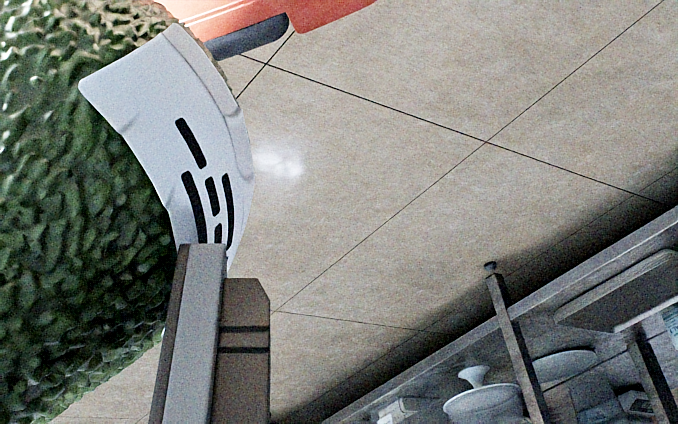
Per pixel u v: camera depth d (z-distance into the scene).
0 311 0.102
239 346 0.110
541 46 1.652
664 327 2.685
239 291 0.119
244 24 0.735
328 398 3.251
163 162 0.121
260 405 0.101
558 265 2.594
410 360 3.068
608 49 1.704
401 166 1.924
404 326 2.771
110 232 0.114
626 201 2.309
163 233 0.121
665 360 3.011
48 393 0.110
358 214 2.074
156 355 2.564
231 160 0.135
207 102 0.132
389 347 2.910
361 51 1.556
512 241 2.382
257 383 0.104
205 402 0.096
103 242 0.113
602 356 2.822
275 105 1.641
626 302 2.350
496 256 2.447
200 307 0.110
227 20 0.727
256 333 0.112
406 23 1.516
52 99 0.115
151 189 0.120
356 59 1.573
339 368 2.989
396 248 2.274
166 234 0.122
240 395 0.103
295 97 1.633
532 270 2.587
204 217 0.129
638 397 3.224
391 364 3.064
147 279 0.122
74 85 0.117
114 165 0.116
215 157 0.131
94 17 0.125
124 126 0.118
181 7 0.712
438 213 2.152
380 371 3.105
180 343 0.104
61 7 0.124
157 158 0.121
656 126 2.000
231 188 0.136
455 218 2.194
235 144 0.138
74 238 0.110
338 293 2.447
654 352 2.900
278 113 1.665
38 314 0.106
